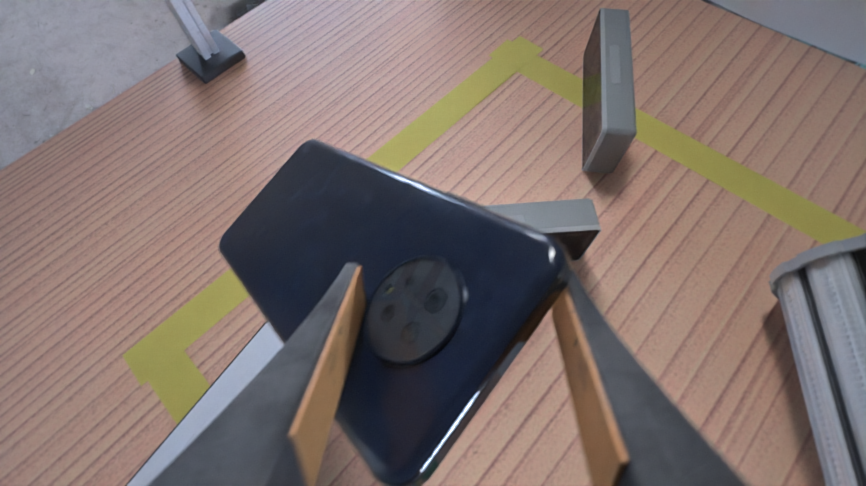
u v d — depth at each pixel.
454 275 0.122
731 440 0.294
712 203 0.377
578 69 0.462
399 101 0.459
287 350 0.096
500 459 0.299
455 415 0.102
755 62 0.448
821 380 0.251
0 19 2.135
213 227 0.403
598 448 0.083
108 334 0.362
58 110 1.807
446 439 0.102
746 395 0.306
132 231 0.408
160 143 0.456
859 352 0.233
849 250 0.247
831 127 0.405
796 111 0.416
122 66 1.906
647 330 0.332
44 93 1.861
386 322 0.126
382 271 0.141
